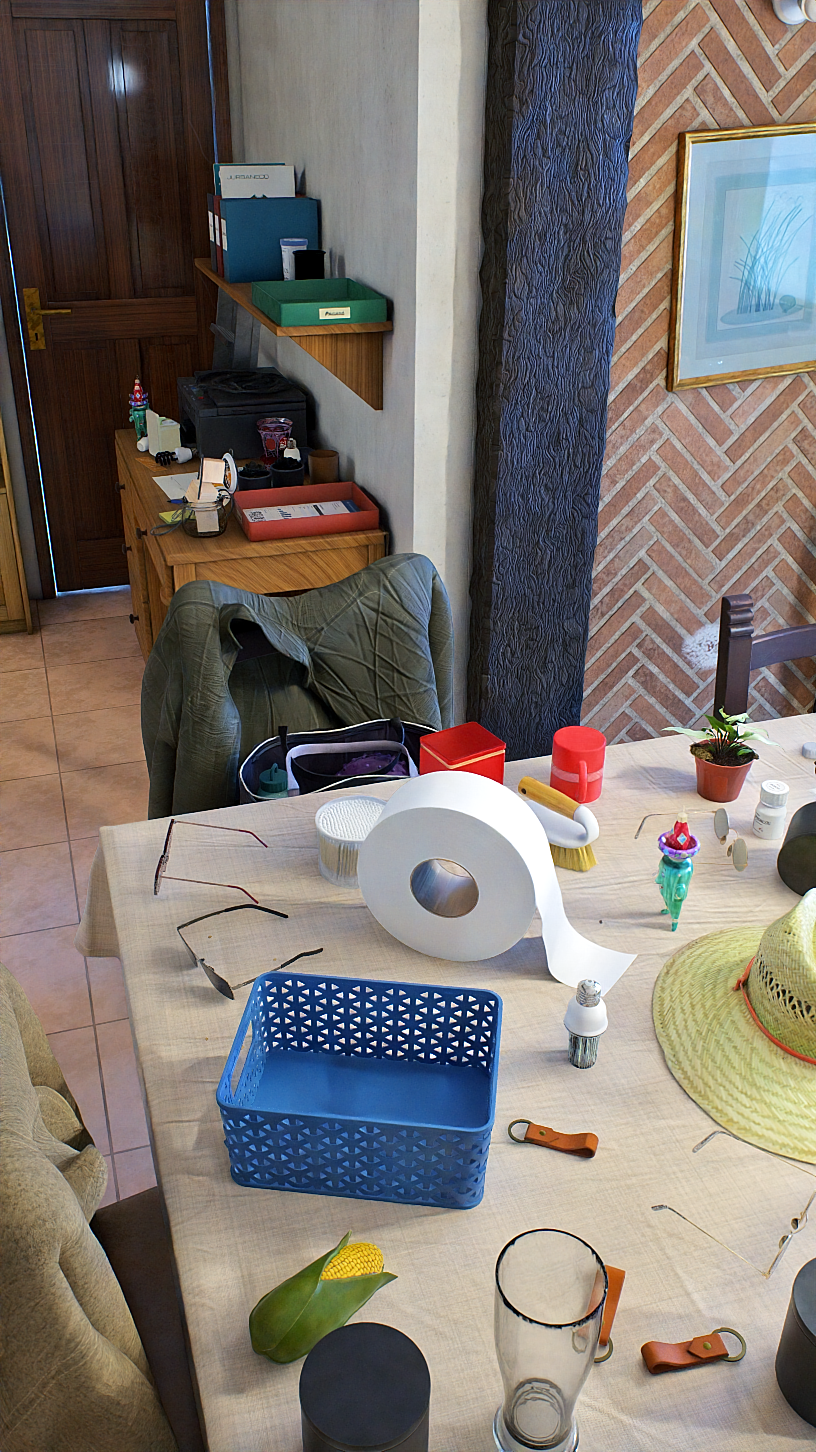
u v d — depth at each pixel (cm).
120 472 373.5
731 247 271.1
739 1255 114.6
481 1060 134.4
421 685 226.9
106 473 439.7
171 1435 108.3
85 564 452.2
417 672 225.7
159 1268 147.2
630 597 307.0
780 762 196.8
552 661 294.8
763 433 297.1
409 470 277.9
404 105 247.1
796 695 339.4
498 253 248.0
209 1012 143.7
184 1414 131.3
